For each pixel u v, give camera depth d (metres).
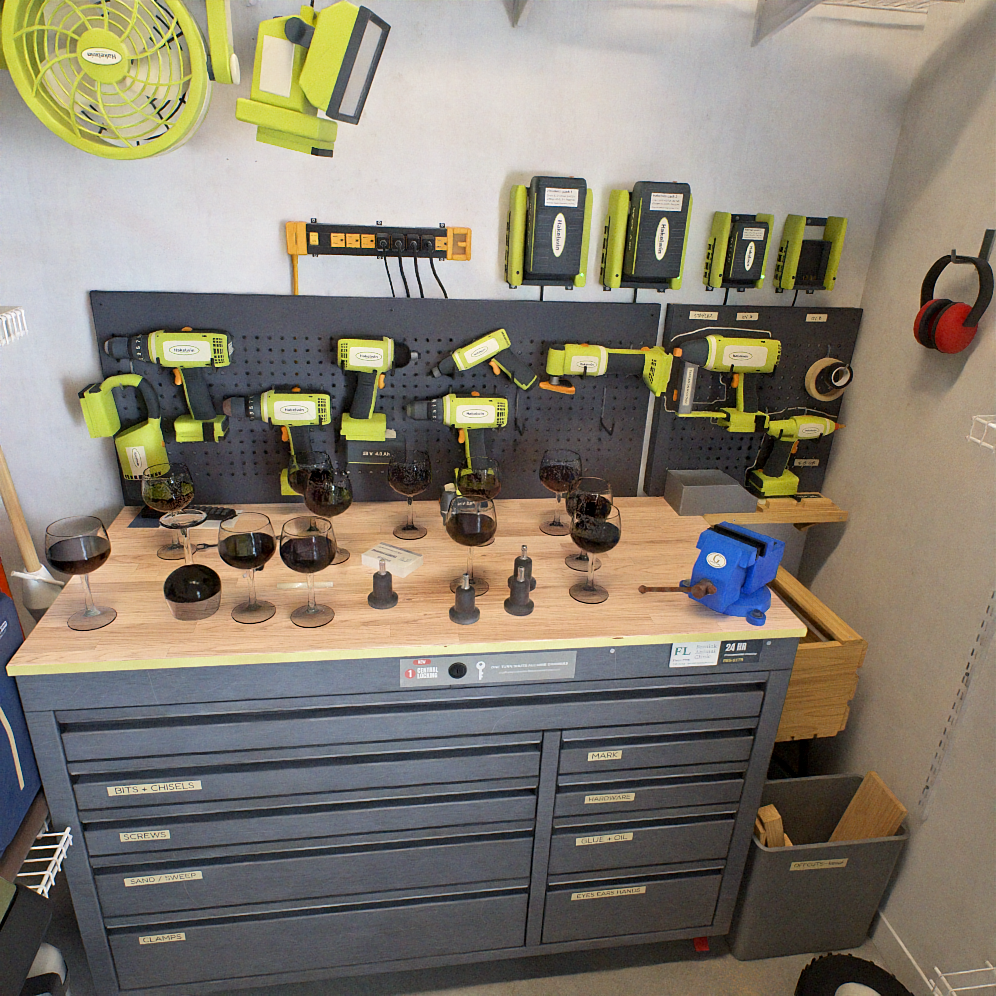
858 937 1.729
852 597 1.829
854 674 1.668
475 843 1.437
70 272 1.505
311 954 1.490
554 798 1.429
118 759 1.243
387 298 1.574
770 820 1.558
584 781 1.412
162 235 1.503
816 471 1.897
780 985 1.658
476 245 1.599
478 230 1.587
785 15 1.407
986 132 1.403
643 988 1.638
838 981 1.597
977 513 1.441
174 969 1.451
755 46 1.524
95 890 1.346
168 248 1.514
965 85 1.451
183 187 1.474
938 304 1.448
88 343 1.563
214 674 1.200
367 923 1.478
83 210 1.465
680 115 1.555
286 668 1.215
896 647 1.675
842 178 1.656
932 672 1.566
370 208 1.539
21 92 0.995
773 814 1.568
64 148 1.419
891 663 1.692
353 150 1.492
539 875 1.493
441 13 1.422
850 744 1.847
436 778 1.356
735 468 1.864
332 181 1.509
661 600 1.396
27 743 1.206
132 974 1.440
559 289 1.661
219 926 1.424
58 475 1.663
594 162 1.567
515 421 1.719
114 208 1.471
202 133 1.442
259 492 1.703
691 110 1.554
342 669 1.232
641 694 1.366
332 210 1.530
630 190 1.600
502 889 1.495
